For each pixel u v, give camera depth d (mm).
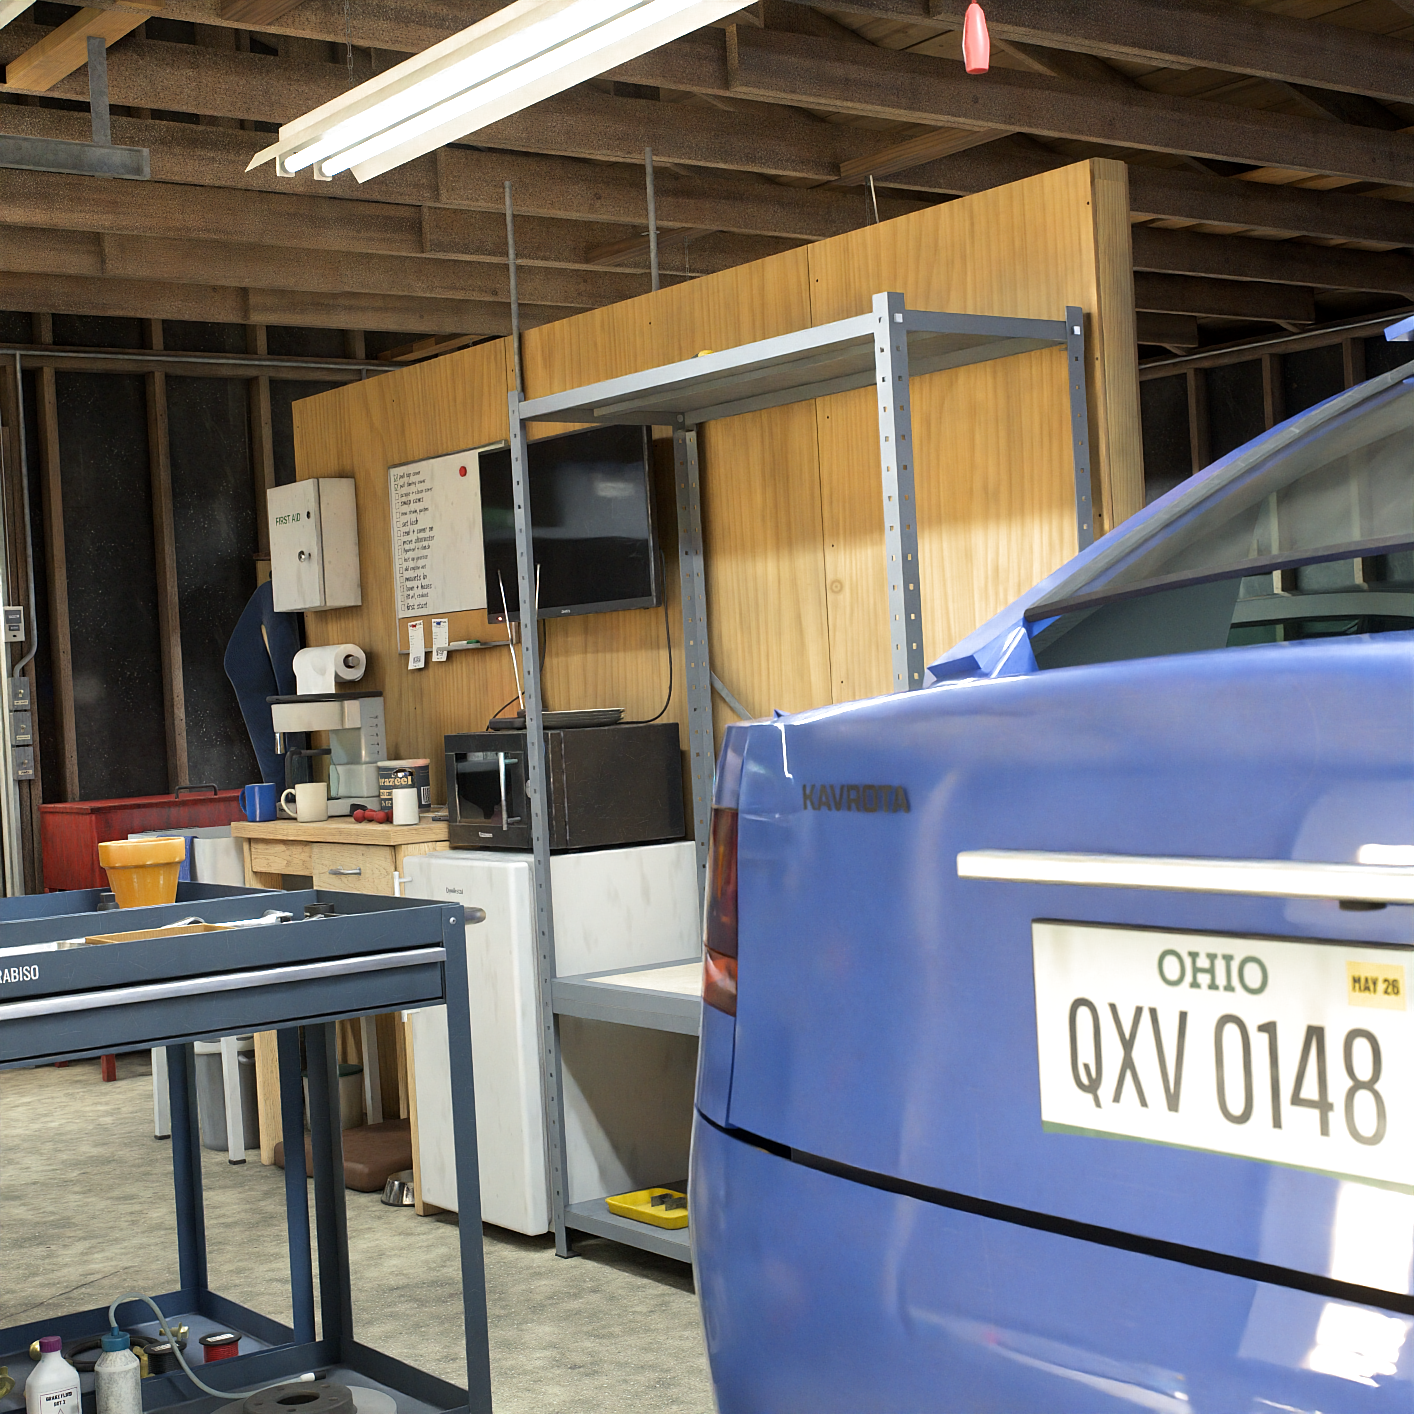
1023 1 4580
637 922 4917
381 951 3278
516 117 5282
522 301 7449
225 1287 4617
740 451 4878
